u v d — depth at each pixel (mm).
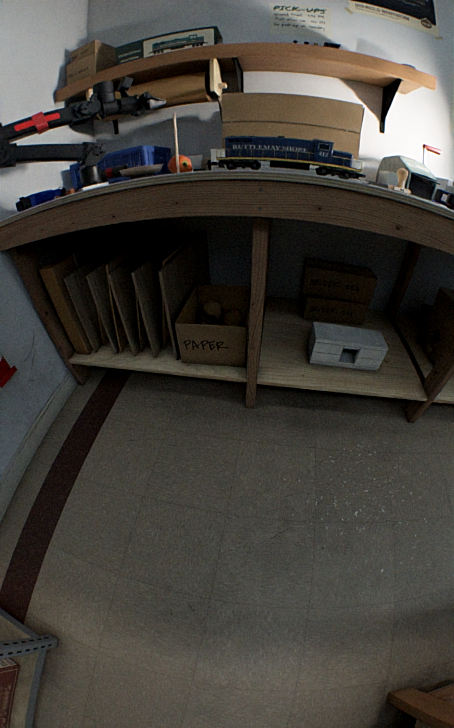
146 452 942
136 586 584
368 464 876
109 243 1062
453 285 1116
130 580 596
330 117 535
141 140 861
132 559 648
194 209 493
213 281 1460
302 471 877
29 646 280
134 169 553
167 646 447
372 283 1045
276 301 1381
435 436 932
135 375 1246
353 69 403
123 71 426
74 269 873
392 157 631
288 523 742
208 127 803
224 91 652
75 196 470
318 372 977
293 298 1410
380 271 1204
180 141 866
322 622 491
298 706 280
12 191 559
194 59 405
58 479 832
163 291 803
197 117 765
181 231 1245
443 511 686
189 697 317
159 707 278
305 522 740
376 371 977
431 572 533
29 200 501
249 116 588
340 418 1039
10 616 372
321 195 424
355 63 331
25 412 867
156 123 791
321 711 252
